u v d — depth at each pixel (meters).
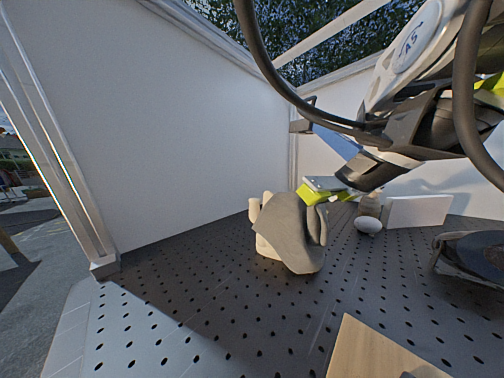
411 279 0.242
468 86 0.075
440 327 0.173
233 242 0.379
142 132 0.338
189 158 0.428
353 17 0.376
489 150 0.427
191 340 0.169
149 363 0.151
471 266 0.195
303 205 0.281
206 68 0.421
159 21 0.328
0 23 0.186
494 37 0.070
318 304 0.206
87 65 0.265
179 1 0.318
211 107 0.452
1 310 0.777
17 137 5.961
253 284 0.245
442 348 0.154
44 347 0.606
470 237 0.206
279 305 0.207
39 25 0.225
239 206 0.616
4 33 0.189
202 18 0.357
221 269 0.283
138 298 0.226
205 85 0.427
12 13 0.209
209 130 0.460
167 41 0.344
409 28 0.091
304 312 0.196
